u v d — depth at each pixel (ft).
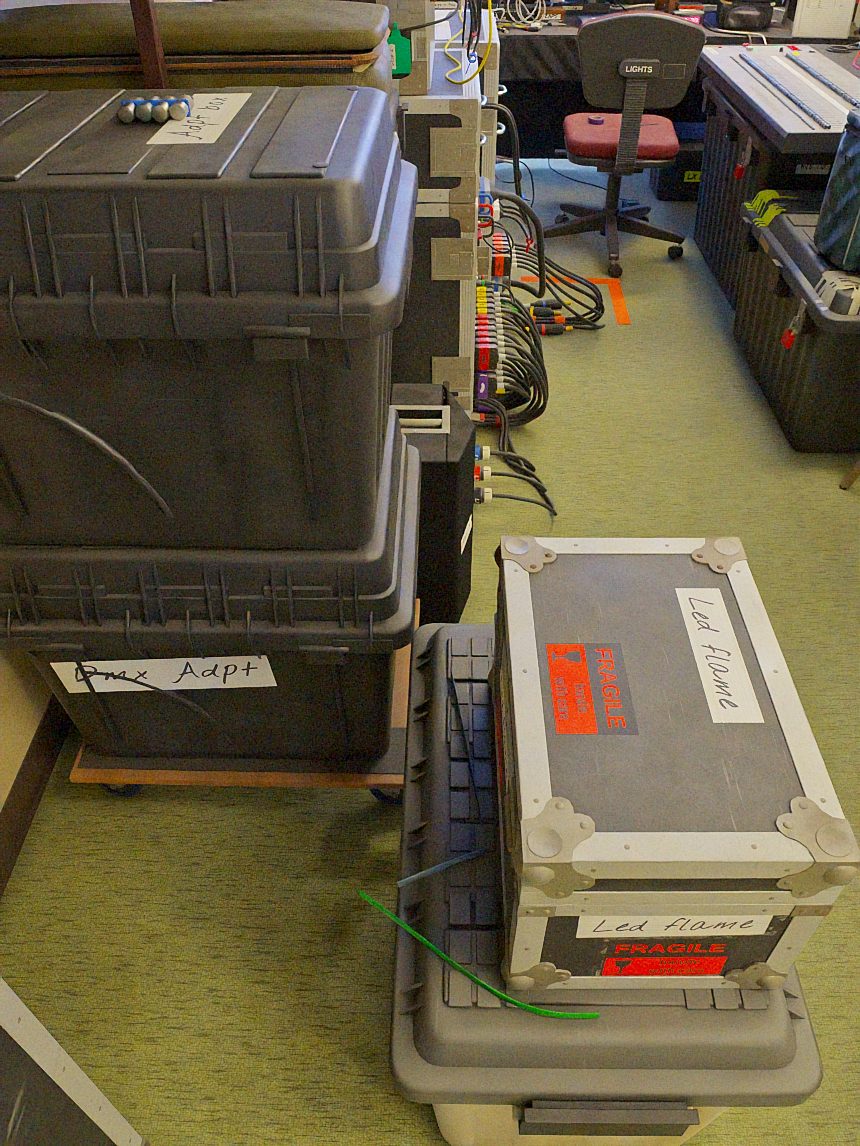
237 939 4.670
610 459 8.048
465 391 7.529
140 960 4.582
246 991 4.461
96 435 3.386
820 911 2.527
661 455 8.093
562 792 2.525
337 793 5.365
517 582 3.195
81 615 3.941
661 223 12.570
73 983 4.488
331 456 3.418
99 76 4.036
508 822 2.718
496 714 3.720
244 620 3.983
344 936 4.682
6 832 4.935
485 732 3.770
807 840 2.388
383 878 4.937
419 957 3.123
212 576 3.854
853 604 6.583
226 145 2.975
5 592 3.928
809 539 7.166
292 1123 3.999
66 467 3.497
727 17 11.254
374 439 3.459
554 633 3.006
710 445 8.215
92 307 2.864
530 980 2.873
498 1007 2.901
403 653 5.525
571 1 12.340
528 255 9.319
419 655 4.268
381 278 2.953
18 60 4.000
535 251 9.525
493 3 12.943
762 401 8.814
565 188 13.734
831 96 8.739
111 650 4.182
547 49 11.189
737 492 7.657
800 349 7.859
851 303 6.998
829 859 2.343
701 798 2.504
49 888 4.891
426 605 6.220
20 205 2.755
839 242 7.120
